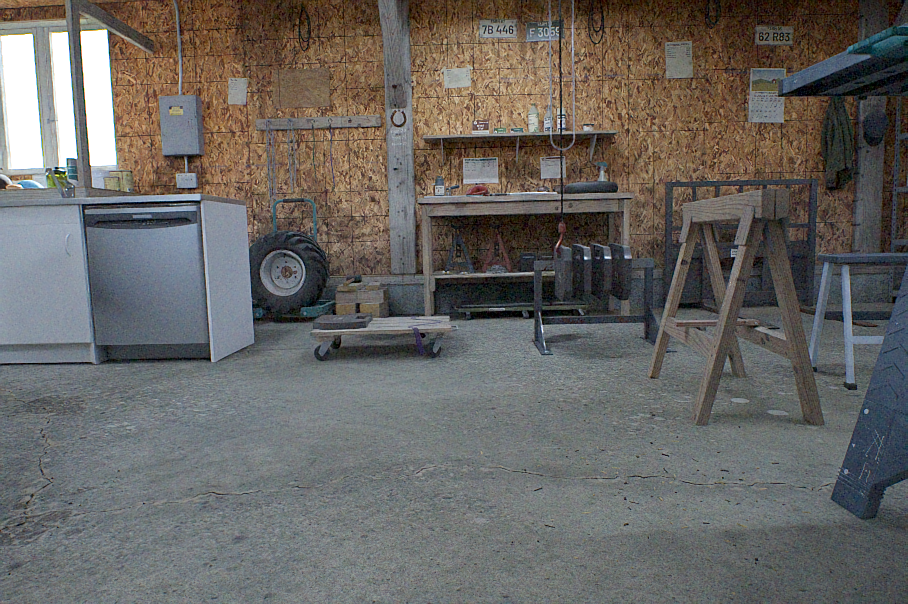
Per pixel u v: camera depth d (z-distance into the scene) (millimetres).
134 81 4783
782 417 1908
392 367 2817
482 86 4723
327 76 4732
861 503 1227
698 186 4518
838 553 1096
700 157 4740
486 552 1144
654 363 2460
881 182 4666
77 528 1274
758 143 4718
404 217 4786
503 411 2065
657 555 1114
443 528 1244
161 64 4764
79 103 3799
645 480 1456
